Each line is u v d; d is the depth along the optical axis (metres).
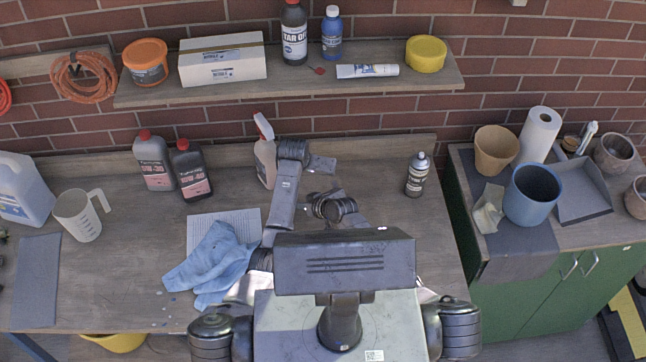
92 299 1.414
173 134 1.630
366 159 1.763
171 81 1.294
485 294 1.720
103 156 1.637
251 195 1.662
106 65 1.288
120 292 1.432
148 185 1.651
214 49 1.264
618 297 2.241
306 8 1.306
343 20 1.345
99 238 1.548
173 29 1.316
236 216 1.609
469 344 0.878
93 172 1.695
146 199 1.648
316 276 0.653
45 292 1.418
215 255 1.480
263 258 1.180
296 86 1.279
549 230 1.531
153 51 1.246
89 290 1.432
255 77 1.289
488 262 1.490
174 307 1.408
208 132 1.638
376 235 0.698
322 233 0.740
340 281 0.654
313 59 1.349
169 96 1.257
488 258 1.476
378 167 1.741
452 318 0.881
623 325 2.149
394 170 1.733
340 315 0.696
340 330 0.739
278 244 0.659
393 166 1.744
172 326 1.371
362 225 1.361
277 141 1.677
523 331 2.088
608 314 2.228
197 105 1.542
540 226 1.540
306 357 0.805
